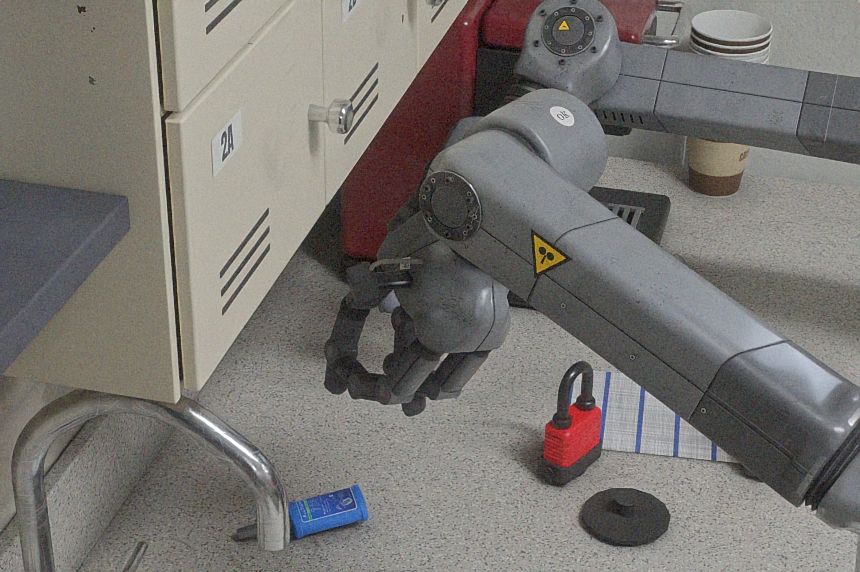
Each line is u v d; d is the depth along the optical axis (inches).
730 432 40.26
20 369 37.67
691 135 61.47
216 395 64.11
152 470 59.98
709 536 57.23
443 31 54.79
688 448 61.40
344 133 41.76
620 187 79.60
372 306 50.64
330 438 61.81
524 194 41.73
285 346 67.16
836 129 58.75
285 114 40.10
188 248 35.24
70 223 33.33
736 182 78.68
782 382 39.44
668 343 40.38
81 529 54.98
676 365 40.48
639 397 64.21
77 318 36.56
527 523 57.70
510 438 61.98
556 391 64.68
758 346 40.21
